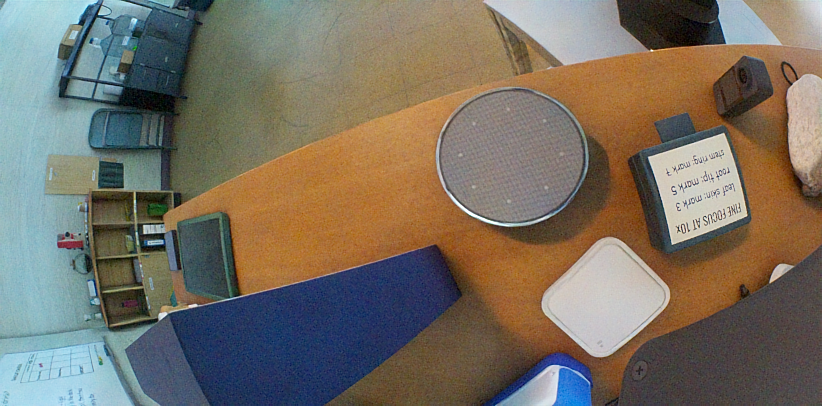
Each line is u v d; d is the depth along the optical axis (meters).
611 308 0.187
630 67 0.185
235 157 1.747
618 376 0.187
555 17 0.356
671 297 0.171
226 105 1.854
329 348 0.120
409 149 0.290
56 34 1.017
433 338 0.277
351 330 0.136
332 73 1.341
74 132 1.491
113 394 0.583
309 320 0.120
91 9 1.154
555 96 0.222
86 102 1.578
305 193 0.358
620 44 0.311
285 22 1.569
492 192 0.219
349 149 0.325
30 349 0.592
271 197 0.392
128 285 1.800
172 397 0.096
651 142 0.183
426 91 1.104
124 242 1.905
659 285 0.169
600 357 0.198
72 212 1.469
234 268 0.445
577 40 0.344
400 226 0.295
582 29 0.338
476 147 0.224
